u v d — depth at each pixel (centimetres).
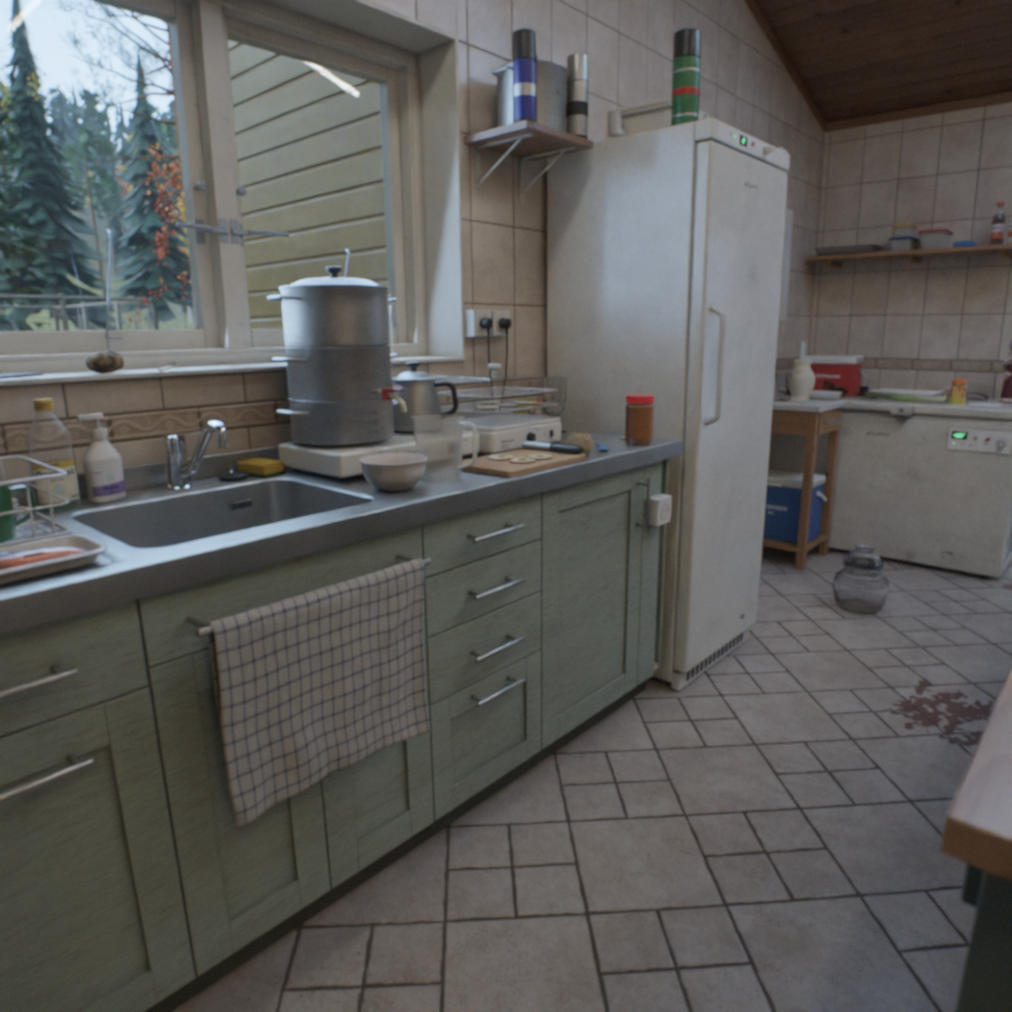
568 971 141.3
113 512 147.9
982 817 56.0
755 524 273.9
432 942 148.5
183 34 176.3
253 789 119.6
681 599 243.2
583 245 243.6
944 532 367.7
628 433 218.4
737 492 257.0
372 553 143.4
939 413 359.2
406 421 191.9
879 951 144.1
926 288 413.8
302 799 139.3
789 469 416.6
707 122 207.5
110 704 109.0
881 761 209.5
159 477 166.3
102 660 107.2
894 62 367.0
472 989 137.4
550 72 212.0
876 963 141.3
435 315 239.9
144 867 116.8
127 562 110.2
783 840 177.4
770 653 282.4
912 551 378.3
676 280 223.3
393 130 227.6
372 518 139.0
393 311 240.7
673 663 251.0
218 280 190.3
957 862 168.1
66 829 107.3
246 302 199.9
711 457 237.3
